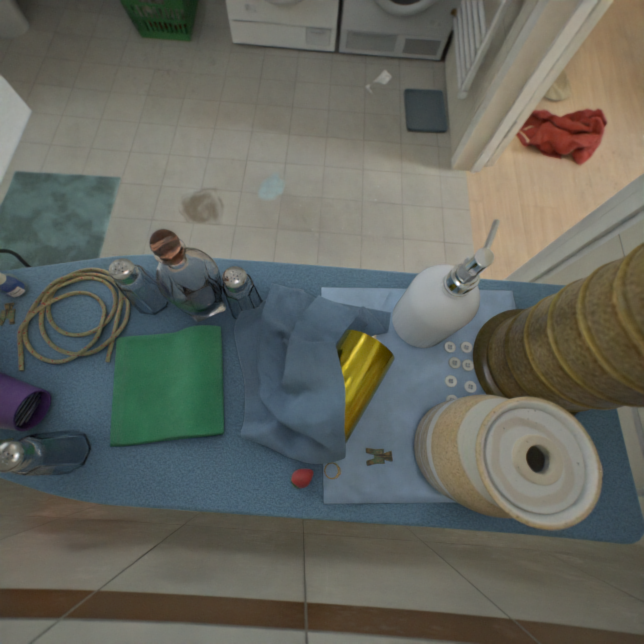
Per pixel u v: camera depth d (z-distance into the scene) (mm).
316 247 1592
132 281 424
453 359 489
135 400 454
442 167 1768
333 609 318
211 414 440
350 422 398
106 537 477
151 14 1871
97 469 432
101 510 621
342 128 1829
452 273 367
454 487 349
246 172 1715
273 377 473
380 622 302
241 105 1858
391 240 1618
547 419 314
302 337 462
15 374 466
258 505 426
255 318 492
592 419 473
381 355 418
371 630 289
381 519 425
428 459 390
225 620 288
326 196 1685
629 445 715
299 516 424
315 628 285
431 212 1677
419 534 611
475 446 303
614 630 335
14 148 1705
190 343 459
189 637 264
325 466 440
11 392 402
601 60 2055
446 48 2010
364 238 1616
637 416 493
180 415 436
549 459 304
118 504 422
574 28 1162
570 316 334
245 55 1981
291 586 362
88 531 499
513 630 310
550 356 362
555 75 1336
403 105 1898
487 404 354
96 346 482
